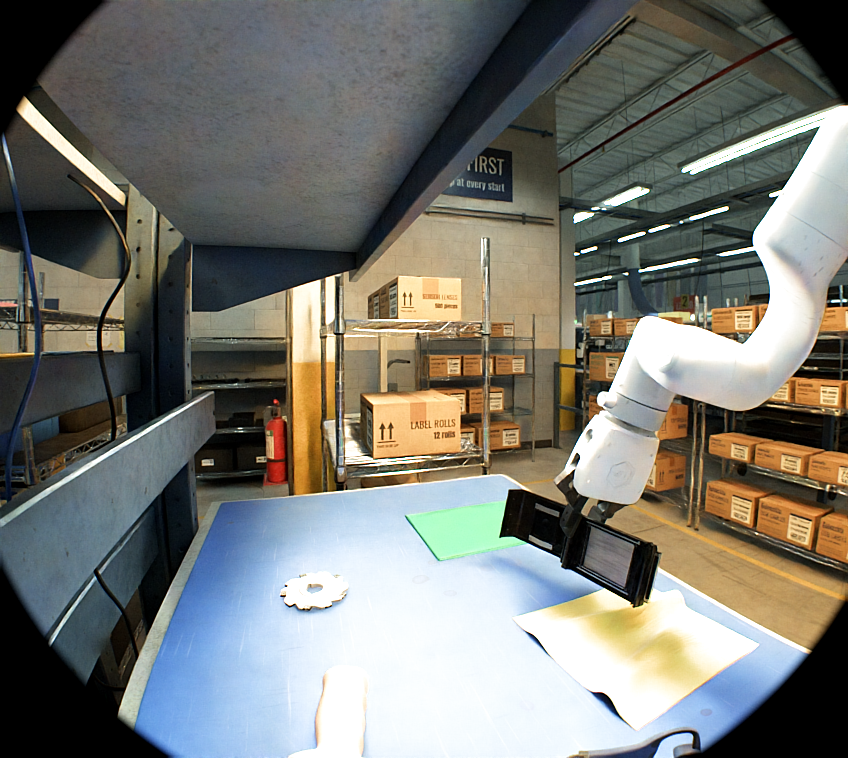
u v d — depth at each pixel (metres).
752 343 0.451
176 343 0.745
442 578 0.637
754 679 0.370
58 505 0.277
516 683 0.416
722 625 0.480
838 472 1.848
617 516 2.992
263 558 0.688
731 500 2.460
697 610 0.519
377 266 4.398
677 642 0.452
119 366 0.619
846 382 1.888
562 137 6.480
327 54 0.260
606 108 5.547
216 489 3.558
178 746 0.303
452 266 4.660
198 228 0.666
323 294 1.801
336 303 1.104
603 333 3.636
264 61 0.263
